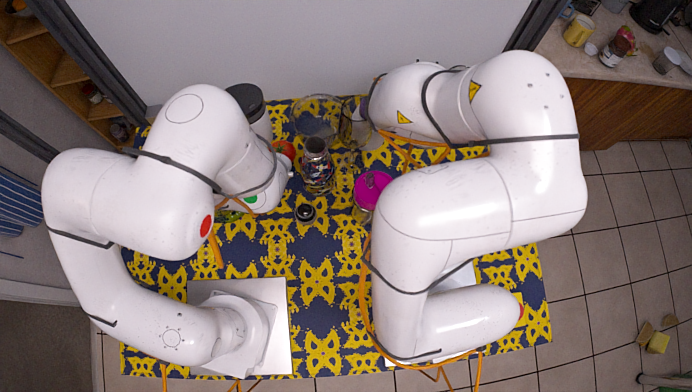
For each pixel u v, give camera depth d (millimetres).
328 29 600
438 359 528
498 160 248
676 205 1693
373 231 270
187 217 251
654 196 1713
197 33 570
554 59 961
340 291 654
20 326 1407
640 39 1037
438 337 352
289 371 586
